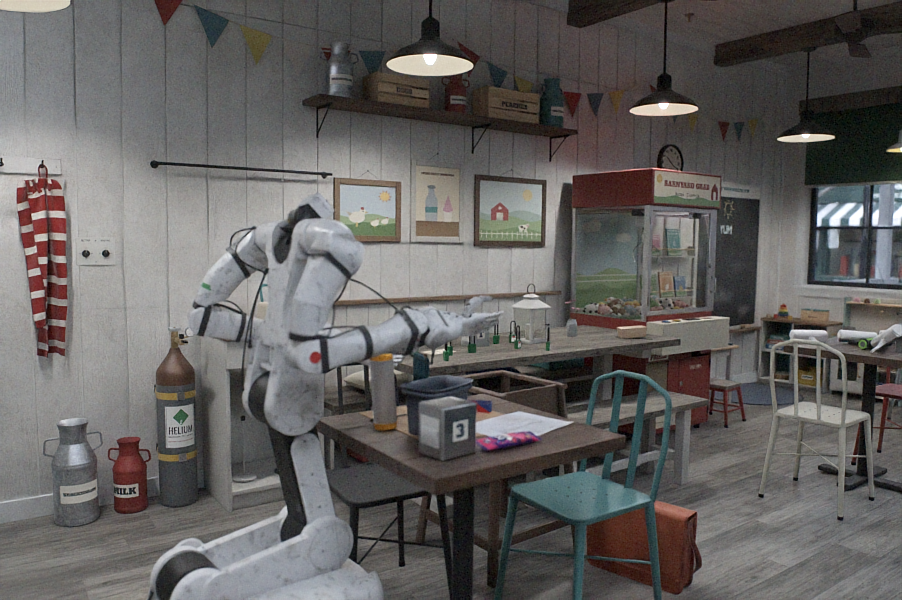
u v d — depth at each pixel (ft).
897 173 18.755
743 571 8.940
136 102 10.821
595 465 13.285
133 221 10.933
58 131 10.223
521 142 15.410
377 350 5.815
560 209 16.238
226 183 11.740
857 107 19.331
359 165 13.159
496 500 8.574
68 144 10.314
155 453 11.383
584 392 15.578
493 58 14.795
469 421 5.825
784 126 21.447
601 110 16.789
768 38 17.852
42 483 10.435
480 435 6.416
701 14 16.639
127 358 11.048
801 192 21.109
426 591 8.404
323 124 12.676
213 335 6.663
